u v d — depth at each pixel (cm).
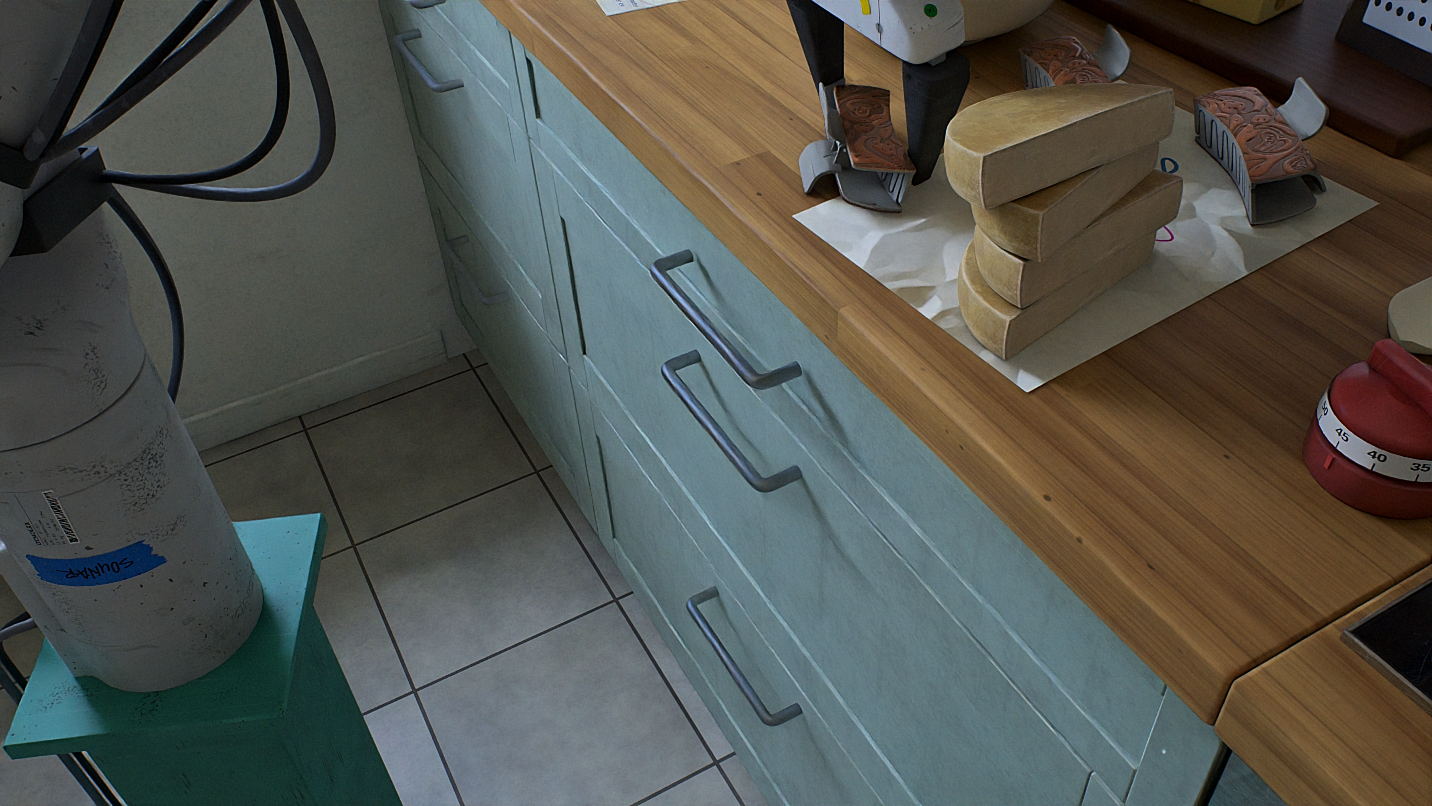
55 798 148.5
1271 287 67.0
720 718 137.2
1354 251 69.2
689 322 97.1
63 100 37.8
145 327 178.8
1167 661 51.4
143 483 52.7
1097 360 63.1
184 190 47.9
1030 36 92.1
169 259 174.4
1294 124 72.4
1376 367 54.1
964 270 65.0
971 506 66.9
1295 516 54.3
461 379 205.5
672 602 139.4
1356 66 82.2
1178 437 58.5
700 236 89.1
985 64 89.0
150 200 168.0
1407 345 61.8
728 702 132.7
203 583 57.8
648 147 85.3
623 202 102.4
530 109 116.3
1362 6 82.6
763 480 86.3
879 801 97.9
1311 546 52.9
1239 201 73.5
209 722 58.2
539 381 162.1
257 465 191.9
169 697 59.4
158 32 155.8
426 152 173.3
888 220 73.9
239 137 169.0
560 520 179.5
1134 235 65.3
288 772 65.0
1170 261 69.2
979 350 64.1
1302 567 52.1
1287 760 46.6
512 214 140.8
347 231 185.9
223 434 195.0
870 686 91.3
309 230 182.7
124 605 55.3
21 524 51.2
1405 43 80.4
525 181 128.1
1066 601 61.5
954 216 73.8
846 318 67.1
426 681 158.8
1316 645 49.0
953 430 60.7
